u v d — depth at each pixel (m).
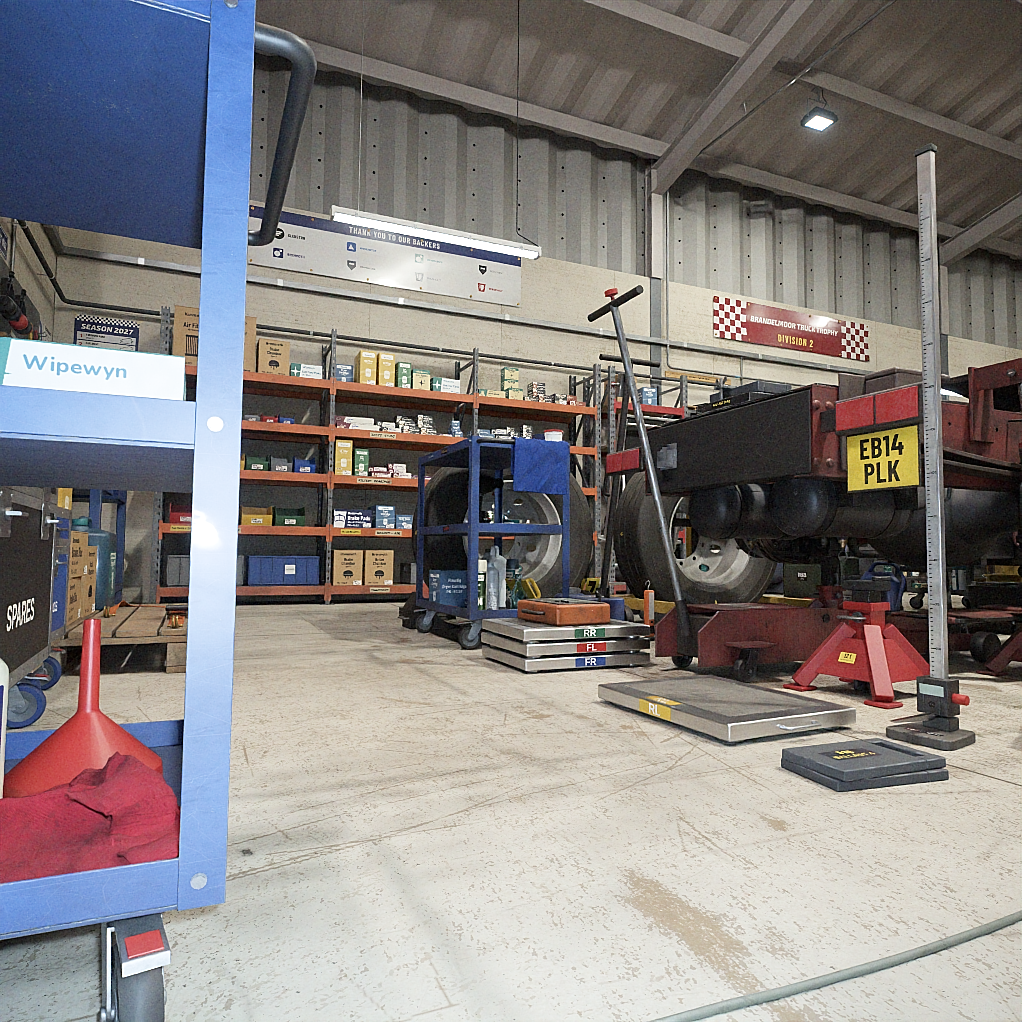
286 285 5.759
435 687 2.134
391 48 6.000
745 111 6.295
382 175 6.288
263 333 5.718
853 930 0.776
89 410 0.543
